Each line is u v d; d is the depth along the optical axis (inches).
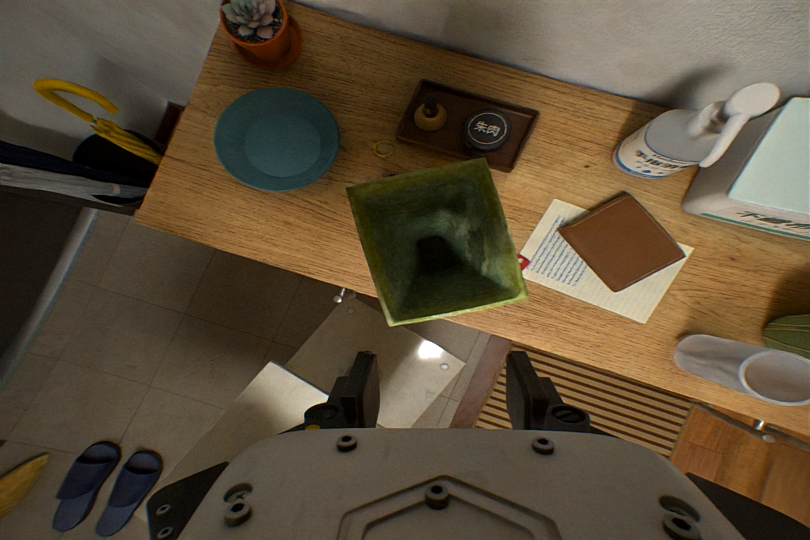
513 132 23.10
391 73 23.64
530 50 22.09
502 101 22.66
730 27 17.84
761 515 4.52
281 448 4.29
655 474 3.85
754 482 57.73
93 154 46.82
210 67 24.17
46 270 61.62
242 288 61.46
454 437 4.31
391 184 11.84
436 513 3.47
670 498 3.66
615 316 22.89
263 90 22.82
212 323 61.63
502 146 23.12
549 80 23.19
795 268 22.48
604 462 3.96
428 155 23.49
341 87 23.78
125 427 62.12
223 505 3.69
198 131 24.18
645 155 20.12
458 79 23.44
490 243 12.29
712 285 22.66
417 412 59.44
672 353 22.38
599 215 22.24
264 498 3.70
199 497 4.80
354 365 6.82
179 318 61.89
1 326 60.20
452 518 3.42
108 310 62.43
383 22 23.70
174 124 62.18
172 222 24.21
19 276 58.66
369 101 23.69
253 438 29.22
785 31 17.75
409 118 23.39
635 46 19.75
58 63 45.93
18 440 62.79
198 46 36.19
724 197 19.59
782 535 4.37
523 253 23.14
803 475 57.51
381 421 59.69
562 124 23.13
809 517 57.51
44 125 46.64
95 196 45.17
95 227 62.64
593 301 22.92
